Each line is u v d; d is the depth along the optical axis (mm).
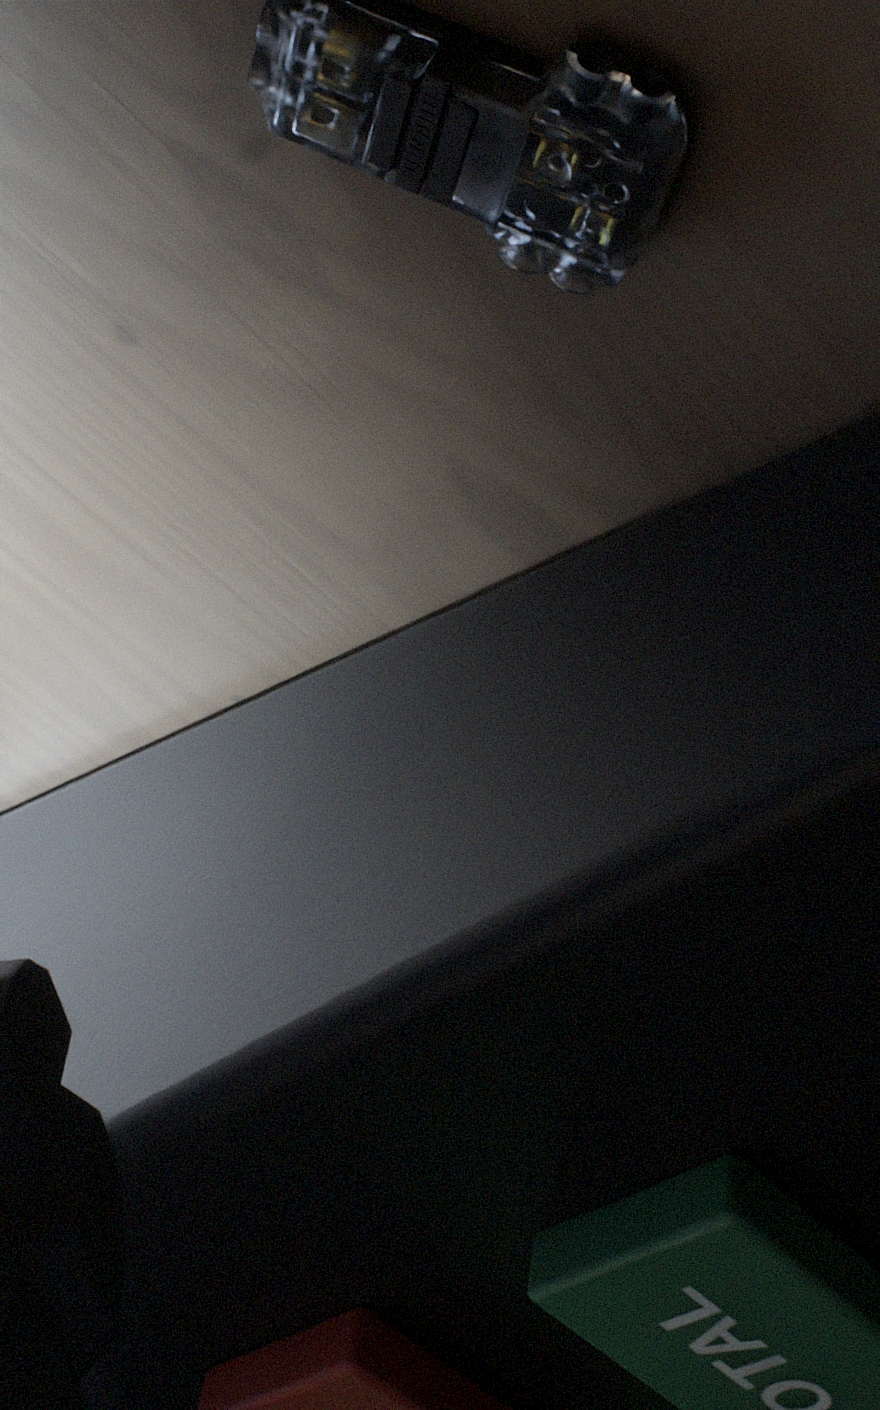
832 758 156
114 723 271
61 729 276
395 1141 193
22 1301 73
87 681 265
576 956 172
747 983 172
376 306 198
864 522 174
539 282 189
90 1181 80
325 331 203
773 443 195
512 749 193
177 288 205
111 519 237
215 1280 214
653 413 197
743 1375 197
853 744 155
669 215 179
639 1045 179
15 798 295
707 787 164
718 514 194
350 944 191
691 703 175
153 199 197
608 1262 189
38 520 242
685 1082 181
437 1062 184
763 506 188
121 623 253
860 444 183
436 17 170
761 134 169
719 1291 189
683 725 173
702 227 179
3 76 191
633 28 165
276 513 227
